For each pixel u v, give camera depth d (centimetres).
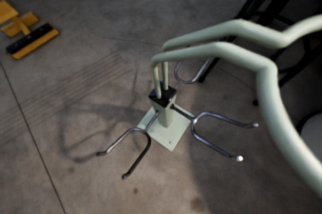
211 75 62.6
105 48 74.3
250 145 50.2
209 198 45.1
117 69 68.2
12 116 62.9
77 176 50.9
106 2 89.8
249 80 60.2
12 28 82.0
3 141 58.6
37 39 76.5
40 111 62.7
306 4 74.7
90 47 75.5
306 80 58.0
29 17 84.0
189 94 59.9
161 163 50.3
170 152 51.5
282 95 56.4
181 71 64.8
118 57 71.1
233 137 51.7
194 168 48.8
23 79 70.7
